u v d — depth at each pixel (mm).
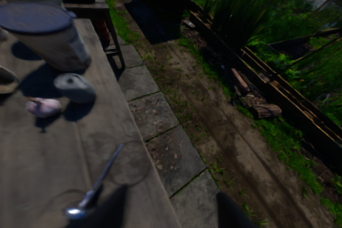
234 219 51
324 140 1386
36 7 249
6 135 219
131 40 1696
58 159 219
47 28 225
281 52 2792
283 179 1127
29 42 229
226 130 1266
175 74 1545
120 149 252
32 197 187
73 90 231
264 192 1029
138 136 274
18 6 238
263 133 1338
